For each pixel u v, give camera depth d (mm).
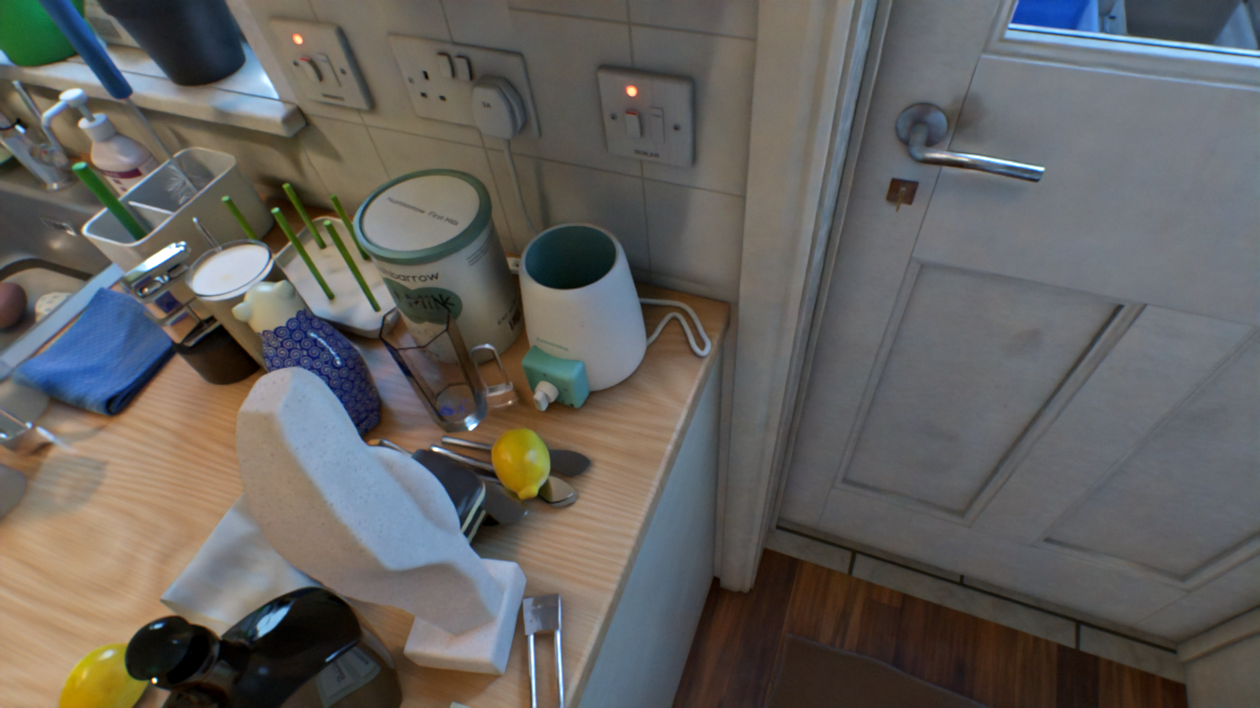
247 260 625
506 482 583
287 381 284
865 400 1093
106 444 675
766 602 1426
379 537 328
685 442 732
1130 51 588
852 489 1328
